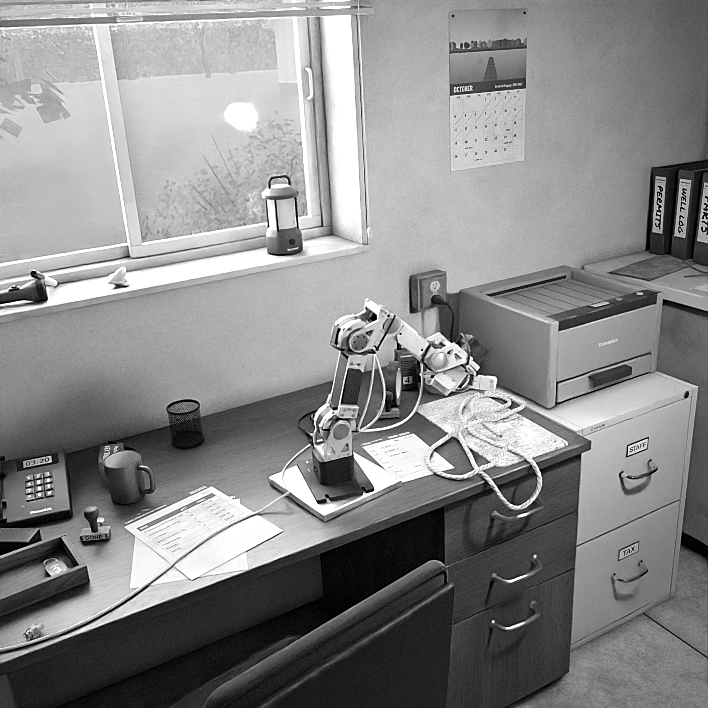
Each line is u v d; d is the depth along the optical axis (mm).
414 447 1900
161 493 1766
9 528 1600
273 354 2202
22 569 1518
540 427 1955
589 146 2569
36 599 1431
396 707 1206
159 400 2070
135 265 2113
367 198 2208
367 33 2065
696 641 2279
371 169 2188
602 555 2211
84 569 1470
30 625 1375
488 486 1751
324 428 1671
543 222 2564
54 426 1950
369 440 1949
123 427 2041
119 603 1412
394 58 2125
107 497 1763
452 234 2393
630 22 2504
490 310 2225
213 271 2059
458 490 1711
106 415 2009
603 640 2303
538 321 2061
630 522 2235
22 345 1856
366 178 2188
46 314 1863
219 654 2336
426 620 1180
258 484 1780
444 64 2208
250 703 1014
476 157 2353
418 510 1664
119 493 1714
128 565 1522
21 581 1483
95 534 1598
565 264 2668
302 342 2238
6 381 1861
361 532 1602
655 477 2231
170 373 2064
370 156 2175
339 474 1709
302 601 2516
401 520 1648
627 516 2217
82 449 1988
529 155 2454
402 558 1957
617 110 2584
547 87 2413
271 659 1047
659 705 2071
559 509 1930
